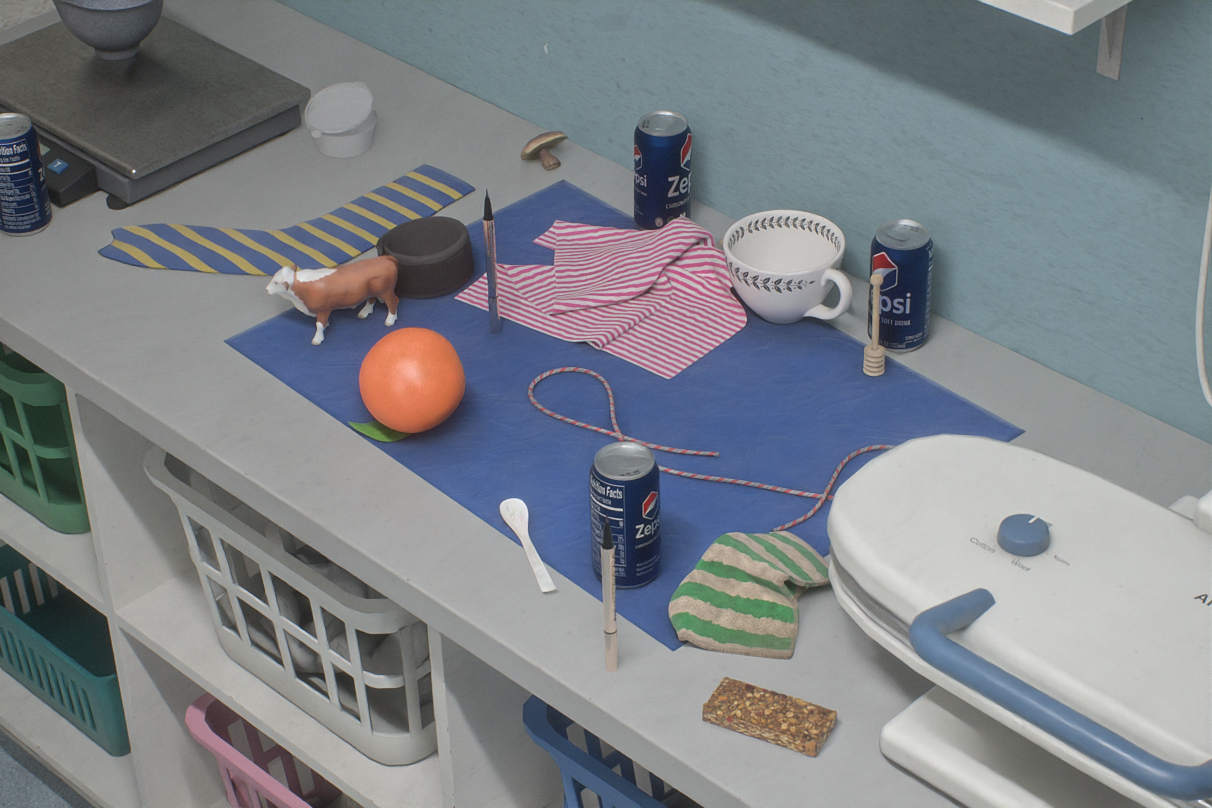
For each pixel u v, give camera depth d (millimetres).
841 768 2028
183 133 2775
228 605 2763
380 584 2268
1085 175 2334
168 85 2865
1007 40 2330
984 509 2031
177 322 2572
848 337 2521
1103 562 1974
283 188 2783
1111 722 1846
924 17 2390
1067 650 1892
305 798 3002
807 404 2430
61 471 3017
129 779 3103
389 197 2753
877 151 2513
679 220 2625
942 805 1992
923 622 1877
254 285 2625
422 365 2331
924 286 2458
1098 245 2360
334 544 2296
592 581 2222
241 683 2710
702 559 2189
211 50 2931
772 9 2531
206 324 2568
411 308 2581
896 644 1998
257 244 2681
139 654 2867
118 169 2733
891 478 2067
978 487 2055
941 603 1911
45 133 2815
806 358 2493
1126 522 2014
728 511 2298
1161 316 2343
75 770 3118
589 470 2353
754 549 2185
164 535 2819
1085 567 1970
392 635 2647
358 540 2278
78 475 2856
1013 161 2390
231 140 2812
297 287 2496
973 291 2503
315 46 3052
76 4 2846
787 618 2160
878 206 2546
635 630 2169
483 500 2320
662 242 2604
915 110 2452
